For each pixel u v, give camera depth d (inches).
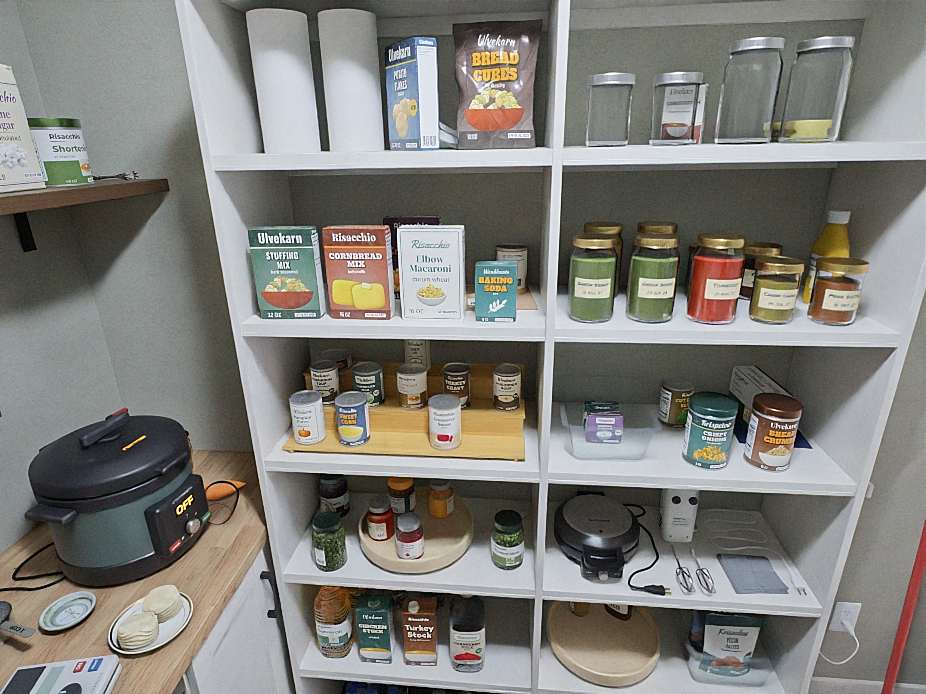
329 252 44.37
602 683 56.71
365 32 42.30
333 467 49.97
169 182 56.37
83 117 54.92
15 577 47.88
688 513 56.83
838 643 68.49
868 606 66.05
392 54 41.61
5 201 38.41
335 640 59.86
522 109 40.60
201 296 60.58
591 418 51.24
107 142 55.56
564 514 57.33
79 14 51.53
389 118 44.14
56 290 56.87
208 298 60.58
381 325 44.59
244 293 46.38
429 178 53.55
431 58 39.46
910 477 59.52
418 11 46.25
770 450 46.52
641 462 48.95
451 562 55.23
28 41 52.87
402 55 40.37
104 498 43.70
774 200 51.03
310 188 55.10
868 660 68.95
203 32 39.66
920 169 38.78
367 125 44.39
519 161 38.86
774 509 59.35
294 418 50.75
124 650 40.16
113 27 51.62
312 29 49.25
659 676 58.28
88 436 45.68
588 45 48.11
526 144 41.61
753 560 54.88
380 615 57.81
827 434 49.62
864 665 69.29
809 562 52.22
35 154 43.56
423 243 43.10
